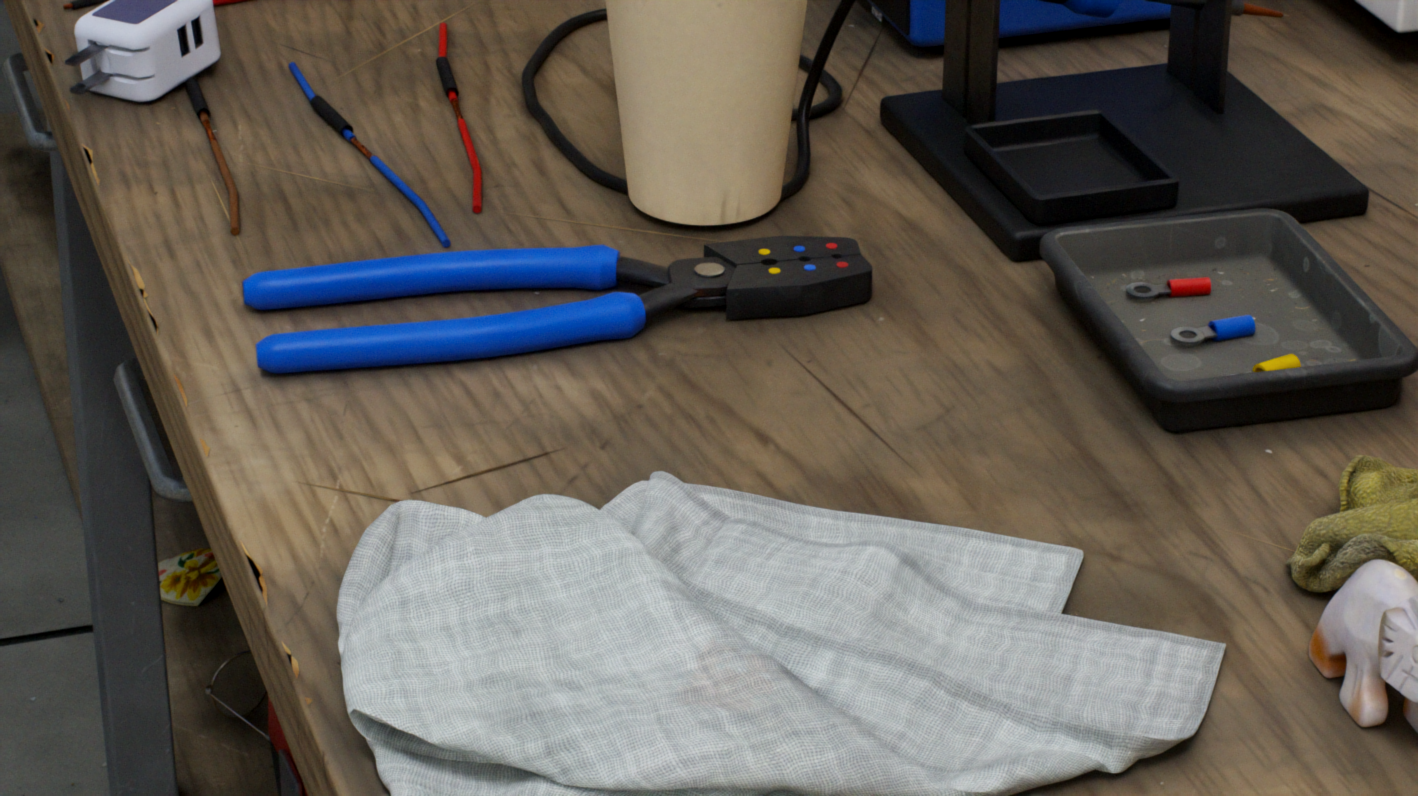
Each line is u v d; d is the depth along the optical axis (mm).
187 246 1251
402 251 1248
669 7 1211
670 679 943
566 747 922
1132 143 1285
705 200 1254
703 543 1030
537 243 1255
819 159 1325
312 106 1363
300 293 1198
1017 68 1410
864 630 984
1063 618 1014
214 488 1093
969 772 936
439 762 945
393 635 963
